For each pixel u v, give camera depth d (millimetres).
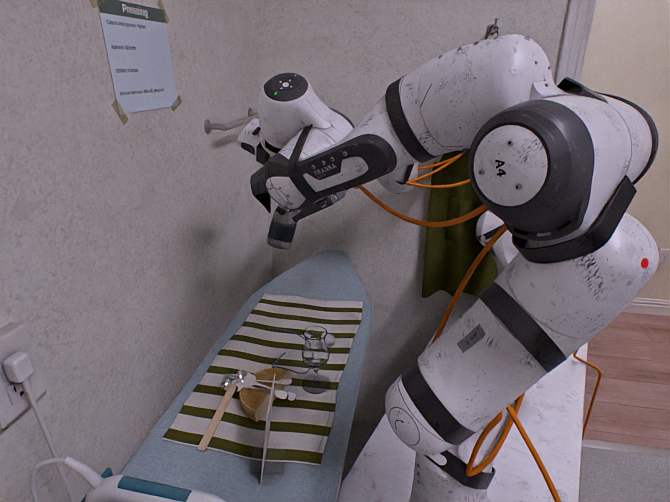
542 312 418
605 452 1806
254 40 1405
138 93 839
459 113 448
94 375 775
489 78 416
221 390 902
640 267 371
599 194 363
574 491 802
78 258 718
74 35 678
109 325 806
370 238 1612
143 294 904
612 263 371
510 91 412
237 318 1160
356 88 1414
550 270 405
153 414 972
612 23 2244
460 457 596
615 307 394
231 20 1227
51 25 635
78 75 692
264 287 1321
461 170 1402
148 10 851
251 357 1003
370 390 1894
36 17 609
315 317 1159
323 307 1207
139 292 890
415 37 1323
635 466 1742
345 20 1342
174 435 792
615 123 364
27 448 644
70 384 720
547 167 336
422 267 1618
